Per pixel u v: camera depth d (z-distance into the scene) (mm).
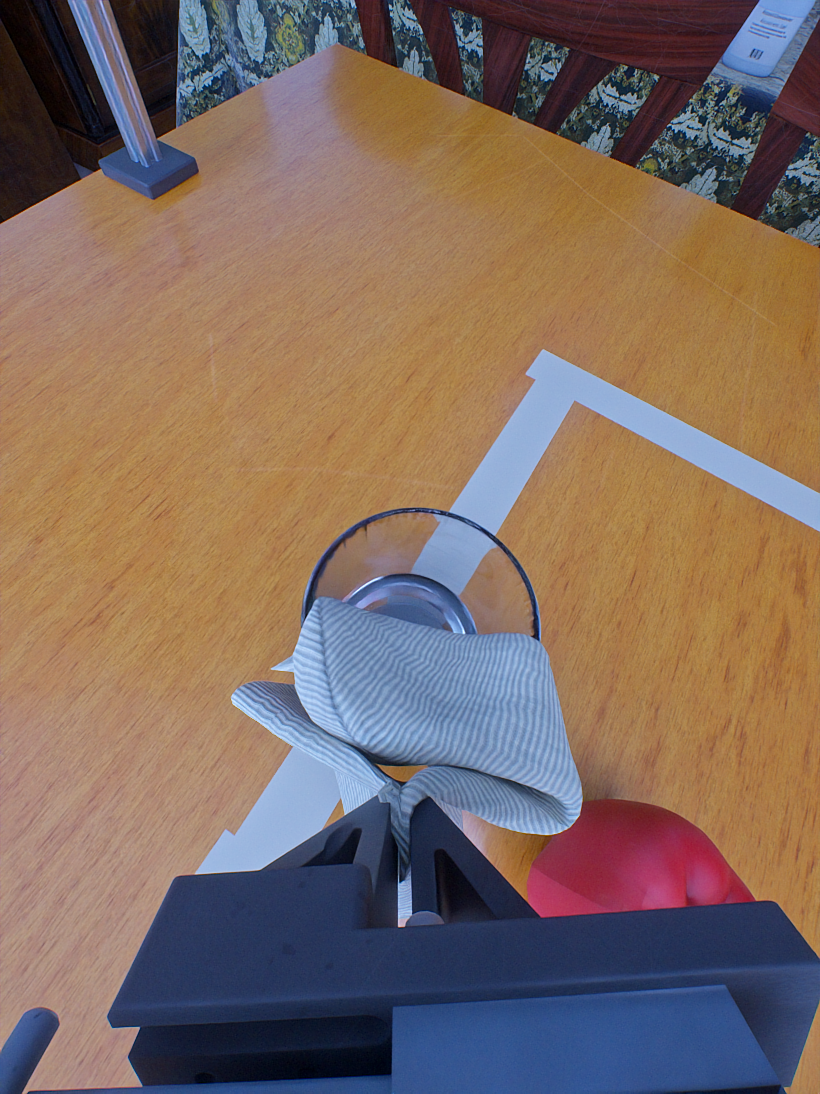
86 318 313
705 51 441
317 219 382
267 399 299
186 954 56
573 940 53
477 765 118
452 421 306
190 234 360
